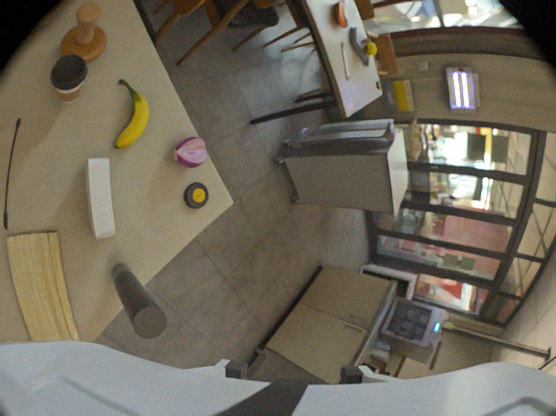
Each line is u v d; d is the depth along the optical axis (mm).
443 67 1188
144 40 314
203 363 1527
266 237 1781
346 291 2015
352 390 63
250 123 1436
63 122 261
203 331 1488
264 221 1732
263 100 1472
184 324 1365
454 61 1086
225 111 1279
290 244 2017
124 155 376
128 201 406
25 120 198
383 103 1797
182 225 513
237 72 1253
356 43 884
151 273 473
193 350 1445
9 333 219
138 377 58
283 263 1995
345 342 1650
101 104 307
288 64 1554
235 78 1257
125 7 242
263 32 1287
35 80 182
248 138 1461
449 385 54
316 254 2369
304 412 50
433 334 1517
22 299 245
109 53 274
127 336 1076
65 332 318
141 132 368
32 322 261
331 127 1424
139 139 390
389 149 1114
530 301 1773
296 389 58
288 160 1610
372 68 1137
